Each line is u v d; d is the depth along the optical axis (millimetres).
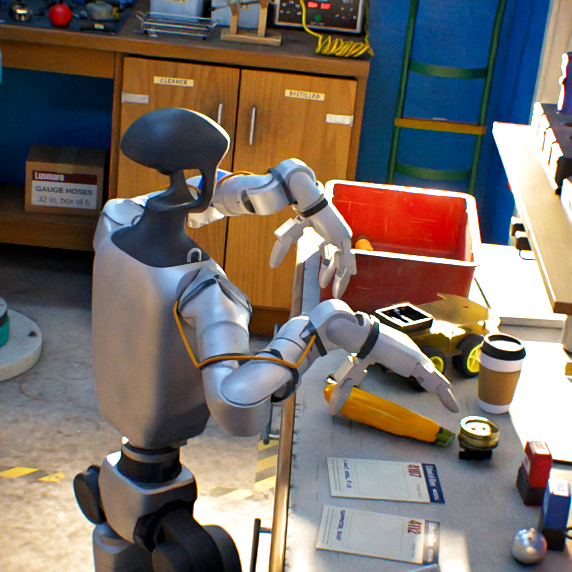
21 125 4834
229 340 1869
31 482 3584
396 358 1920
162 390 2030
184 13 4325
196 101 4160
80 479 2292
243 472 3722
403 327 2149
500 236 4409
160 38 4128
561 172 2282
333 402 1962
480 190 4862
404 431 2016
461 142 4800
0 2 4292
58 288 4688
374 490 1886
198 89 4146
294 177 2202
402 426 2013
